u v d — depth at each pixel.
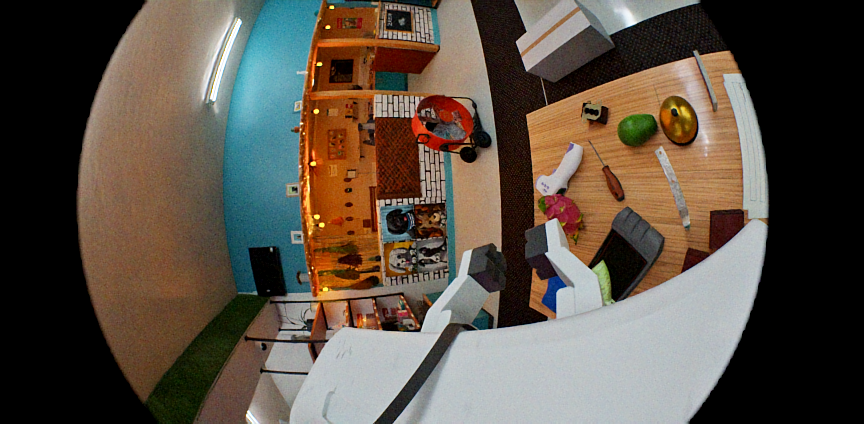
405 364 0.065
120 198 0.459
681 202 0.188
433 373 0.055
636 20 0.500
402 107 3.075
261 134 2.496
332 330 2.845
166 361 0.531
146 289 0.649
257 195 2.519
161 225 1.026
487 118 2.298
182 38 0.746
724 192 0.093
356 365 0.079
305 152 2.559
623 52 0.714
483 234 2.574
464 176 2.938
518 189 1.941
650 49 0.520
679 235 0.193
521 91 1.718
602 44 0.779
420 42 3.138
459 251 3.211
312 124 4.917
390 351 0.074
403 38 3.030
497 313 2.291
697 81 0.099
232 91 2.268
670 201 0.213
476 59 2.305
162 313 0.768
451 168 3.294
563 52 0.971
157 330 0.609
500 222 2.244
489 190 2.406
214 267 1.928
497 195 2.270
